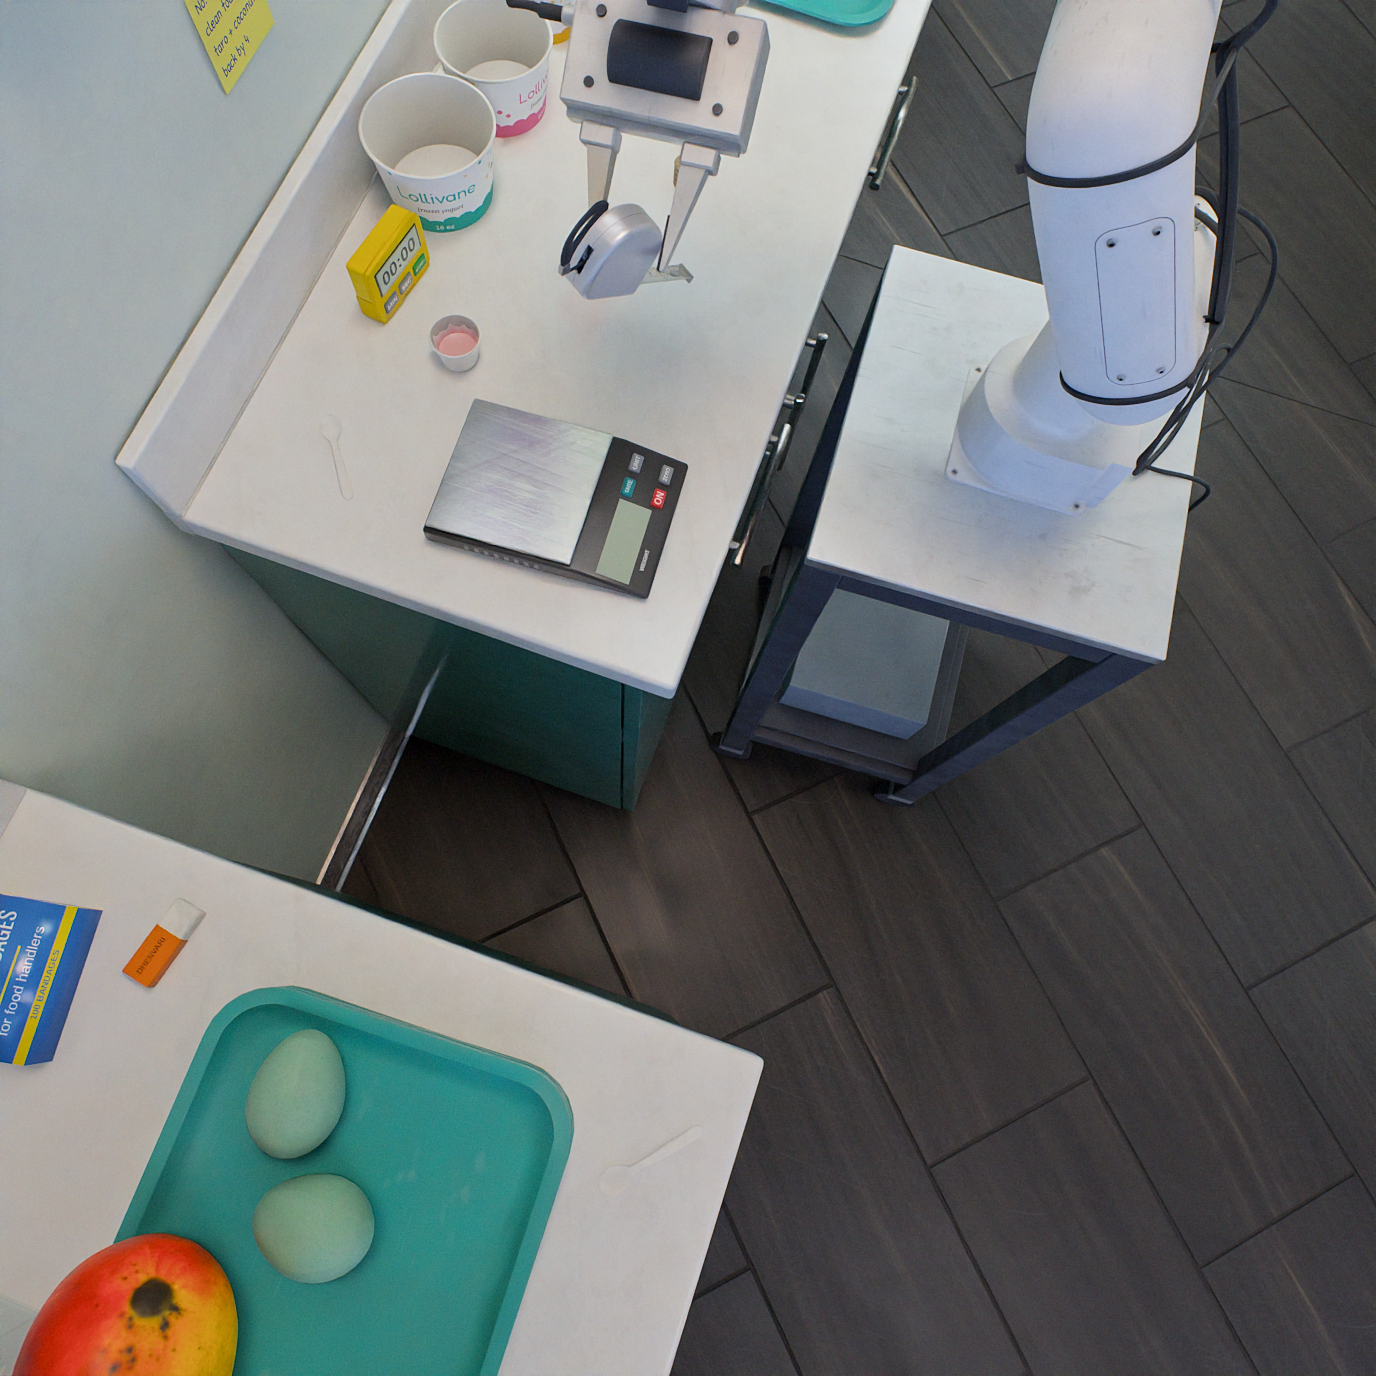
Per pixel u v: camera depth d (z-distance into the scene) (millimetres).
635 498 813
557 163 933
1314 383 1978
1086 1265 1487
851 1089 1544
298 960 711
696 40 535
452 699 1189
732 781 1681
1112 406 638
